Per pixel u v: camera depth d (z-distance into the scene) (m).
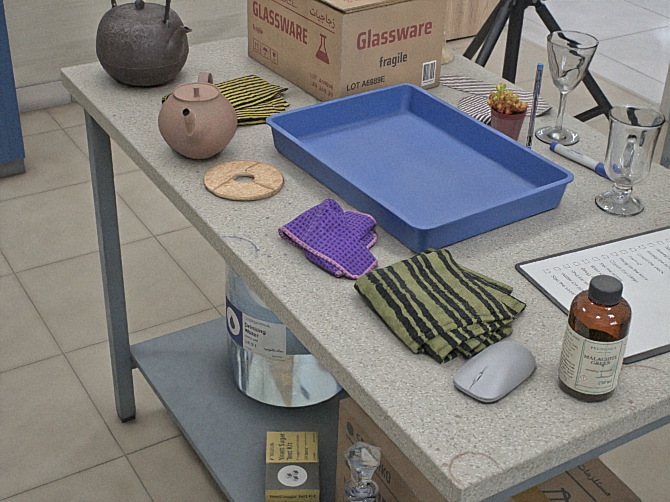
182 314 2.626
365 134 1.660
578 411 1.107
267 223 1.420
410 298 1.214
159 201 3.113
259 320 1.941
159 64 1.751
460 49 4.273
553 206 1.475
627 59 4.241
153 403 2.332
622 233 1.430
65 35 3.572
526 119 1.740
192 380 2.125
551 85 3.981
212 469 1.910
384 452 1.604
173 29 1.756
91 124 1.886
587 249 1.382
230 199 1.473
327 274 1.317
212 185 1.490
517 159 1.546
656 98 3.908
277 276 1.309
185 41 1.790
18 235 2.921
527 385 1.142
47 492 2.091
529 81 4.007
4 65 3.010
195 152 1.537
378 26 1.700
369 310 1.253
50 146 3.398
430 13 1.754
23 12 3.457
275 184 1.499
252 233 1.396
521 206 1.428
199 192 1.488
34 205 3.067
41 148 3.383
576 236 1.418
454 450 1.049
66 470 2.145
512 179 1.546
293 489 1.798
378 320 1.236
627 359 1.182
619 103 3.856
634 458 2.233
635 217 1.469
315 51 1.743
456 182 1.532
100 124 1.729
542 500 1.529
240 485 1.878
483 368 1.126
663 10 4.786
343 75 1.704
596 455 1.163
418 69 1.798
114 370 2.205
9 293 2.678
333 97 1.738
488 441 1.063
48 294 2.681
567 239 1.411
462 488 1.006
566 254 1.369
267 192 1.477
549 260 1.355
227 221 1.421
